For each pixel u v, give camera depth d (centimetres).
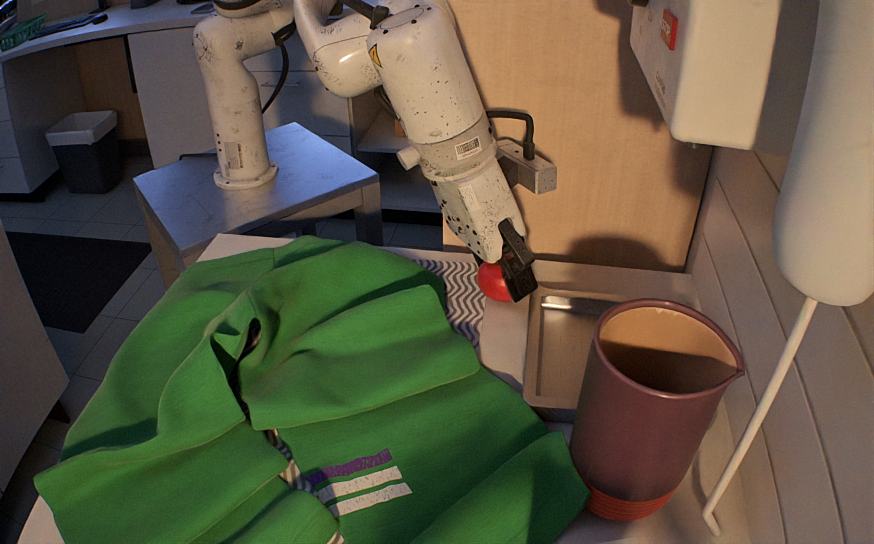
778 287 44.7
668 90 34.7
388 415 53.1
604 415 37.8
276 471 46.8
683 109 32.7
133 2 236.5
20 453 137.0
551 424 53.3
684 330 41.4
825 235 24.1
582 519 45.3
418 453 50.1
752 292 50.5
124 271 224.8
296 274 63.2
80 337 194.1
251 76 98.1
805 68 29.5
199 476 46.1
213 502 43.4
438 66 47.2
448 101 49.2
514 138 71.4
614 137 69.3
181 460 47.7
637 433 36.5
